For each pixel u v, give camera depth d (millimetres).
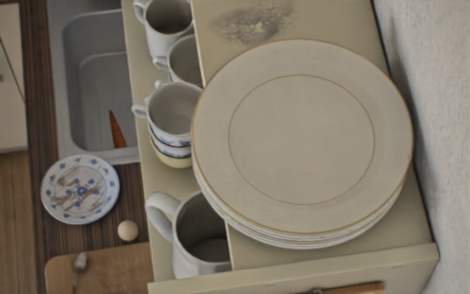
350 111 1179
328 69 1195
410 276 1184
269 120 1173
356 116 1176
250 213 1101
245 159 1149
